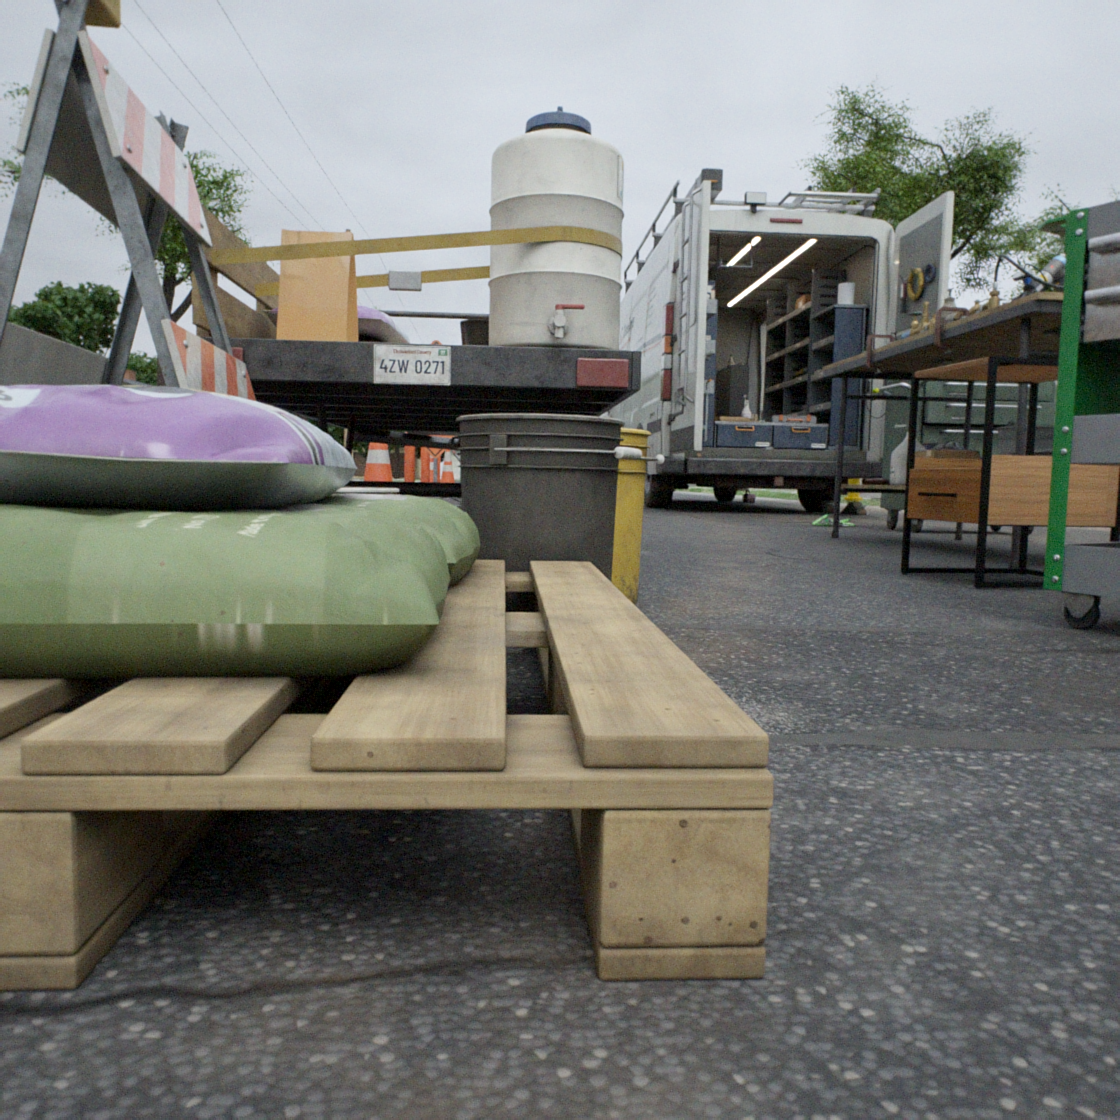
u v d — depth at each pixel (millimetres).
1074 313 1645
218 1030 421
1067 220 1656
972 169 10460
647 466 8364
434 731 464
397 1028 425
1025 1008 453
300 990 455
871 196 7574
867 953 503
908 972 484
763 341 11186
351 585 569
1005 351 3733
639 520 1867
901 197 10363
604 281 2426
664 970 469
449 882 580
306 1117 365
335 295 2529
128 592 550
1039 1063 410
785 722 987
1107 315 1603
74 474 671
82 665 556
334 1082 387
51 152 1564
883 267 7575
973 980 478
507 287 2420
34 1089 378
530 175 2358
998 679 1233
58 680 560
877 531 5194
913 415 2625
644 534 4417
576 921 532
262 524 633
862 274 7984
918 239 6965
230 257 2297
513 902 554
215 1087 382
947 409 4924
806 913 548
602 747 466
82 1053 402
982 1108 379
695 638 1505
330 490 980
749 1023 435
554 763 476
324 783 448
